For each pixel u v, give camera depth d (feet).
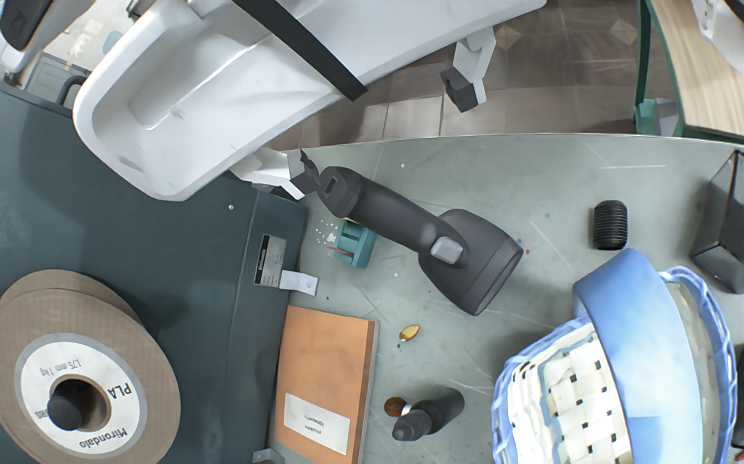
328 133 5.723
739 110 0.583
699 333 0.313
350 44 0.338
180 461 0.901
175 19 0.248
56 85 6.670
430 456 0.849
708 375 0.251
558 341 0.550
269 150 0.534
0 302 0.445
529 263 0.862
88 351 0.548
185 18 0.256
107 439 0.528
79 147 0.702
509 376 0.515
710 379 0.242
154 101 0.328
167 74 0.309
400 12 0.318
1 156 0.478
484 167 1.028
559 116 3.286
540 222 0.869
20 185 0.545
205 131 0.375
